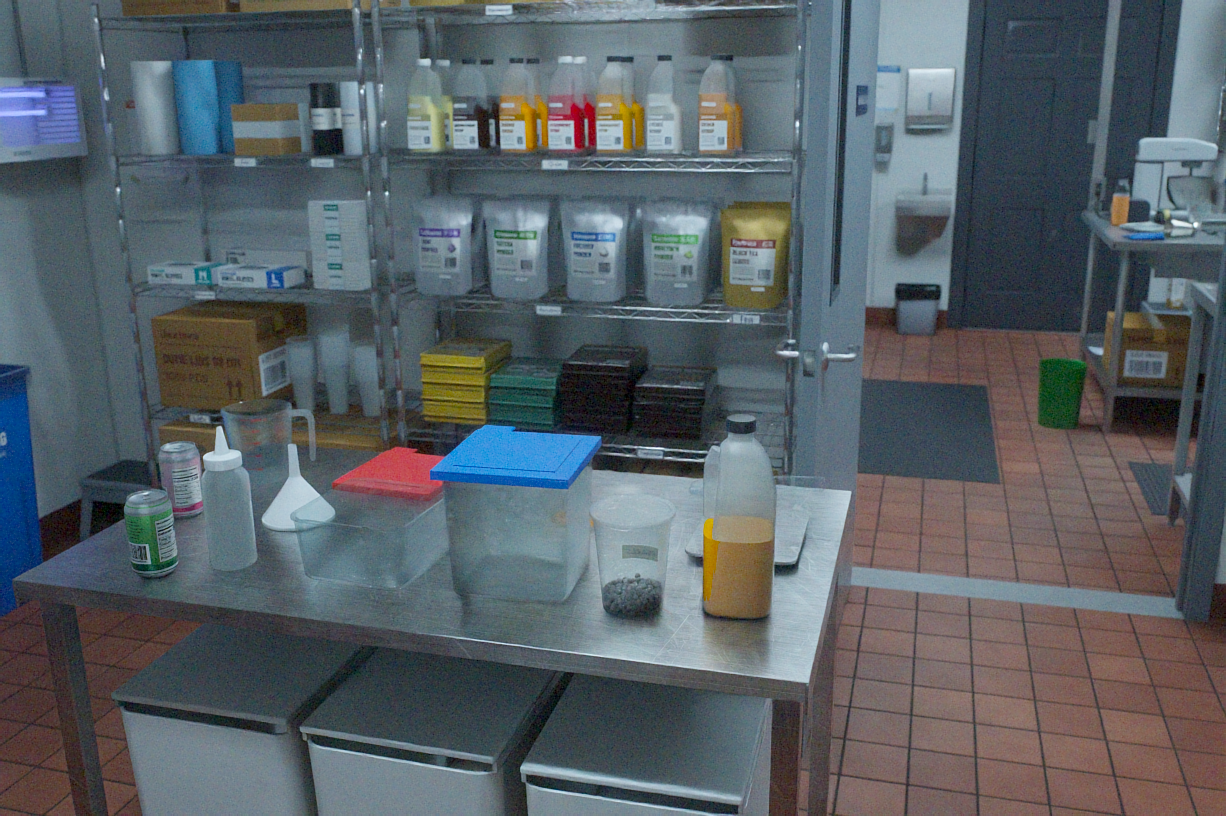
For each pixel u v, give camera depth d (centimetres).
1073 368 543.3
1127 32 679.4
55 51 397.7
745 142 345.3
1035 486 462.1
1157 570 381.9
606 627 152.3
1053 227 719.9
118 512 444.1
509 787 166.9
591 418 342.3
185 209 404.9
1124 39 680.8
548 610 157.4
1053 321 735.1
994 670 319.0
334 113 345.7
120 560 175.5
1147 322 531.7
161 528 167.0
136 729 178.3
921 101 708.8
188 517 192.0
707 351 366.2
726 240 317.4
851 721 294.6
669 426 336.2
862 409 570.1
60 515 414.5
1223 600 342.4
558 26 351.3
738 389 366.8
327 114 338.5
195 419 370.3
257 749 172.9
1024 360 666.9
